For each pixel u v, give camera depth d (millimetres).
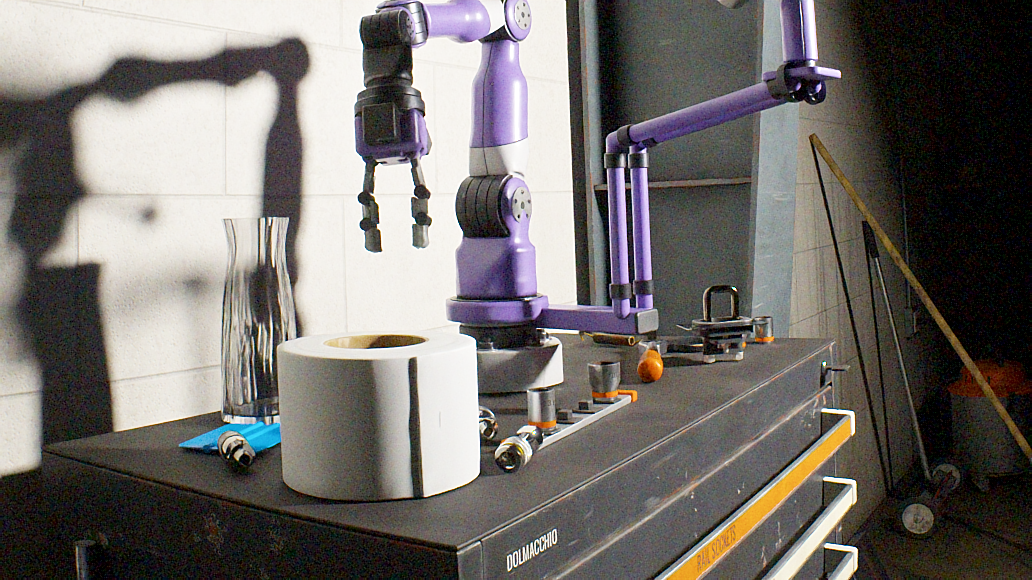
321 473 671
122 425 983
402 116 943
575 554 690
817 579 1196
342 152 1336
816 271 2999
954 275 4977
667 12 1881
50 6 979
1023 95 7838
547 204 1756
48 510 775
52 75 973
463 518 628
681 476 863
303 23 1301
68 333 947
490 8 1160
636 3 1917
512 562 620
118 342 997
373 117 923
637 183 1098
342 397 675
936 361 4431
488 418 843
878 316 3586
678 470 859
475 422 734
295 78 1277
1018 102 7853
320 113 1309
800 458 1050
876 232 2913
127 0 1065
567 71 1867
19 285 908
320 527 624
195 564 678
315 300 1256
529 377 1072
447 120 1542
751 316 1625
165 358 1046
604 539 730
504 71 1182
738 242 1754
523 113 1184
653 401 996
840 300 3188
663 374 1150
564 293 1769
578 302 1805
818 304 2987
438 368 700
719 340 1188
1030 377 5378
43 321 925
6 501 852
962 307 5114
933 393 4329
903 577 2691
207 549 674
